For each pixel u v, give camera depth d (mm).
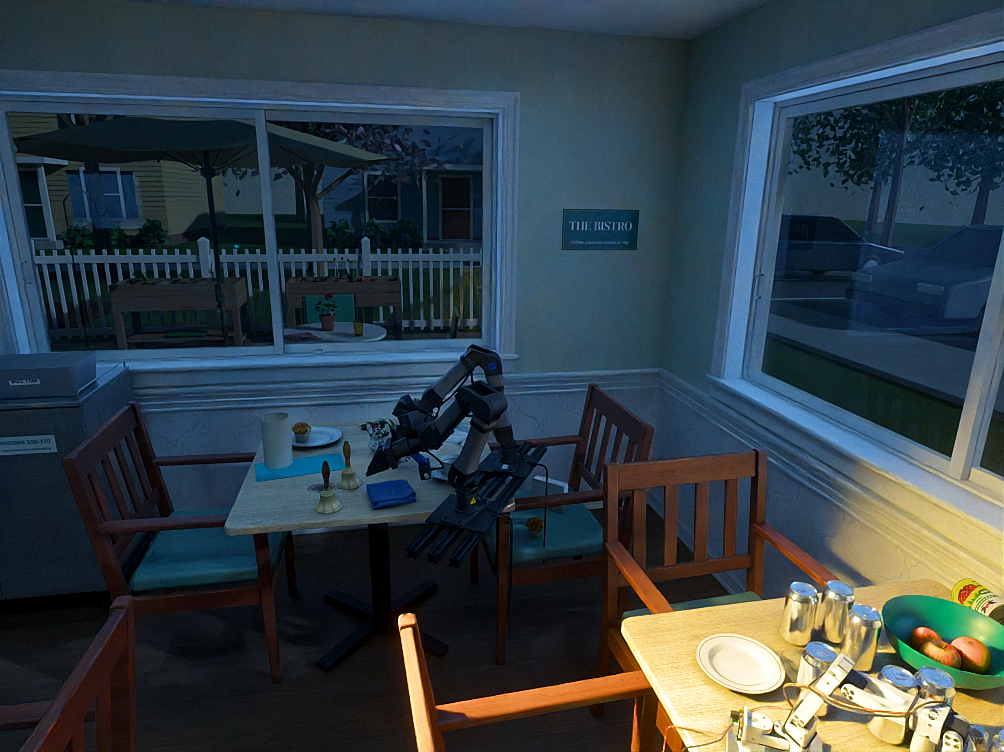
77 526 2423
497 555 2224
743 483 2683
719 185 2775
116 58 2528
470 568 2838
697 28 2766
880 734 1141
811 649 1200
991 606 1435
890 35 1830
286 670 2307
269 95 2667
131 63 2543
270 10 2591
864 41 1927
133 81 2547
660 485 1954
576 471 2807
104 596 2586
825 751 1125
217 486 3096
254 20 2589
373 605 2510
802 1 2193
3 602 2652
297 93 2683
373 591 2487
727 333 2759
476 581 2844
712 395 2880
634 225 3159
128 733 1294
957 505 1661
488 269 3212
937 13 1674
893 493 1875
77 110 2635
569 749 1993
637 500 1947
